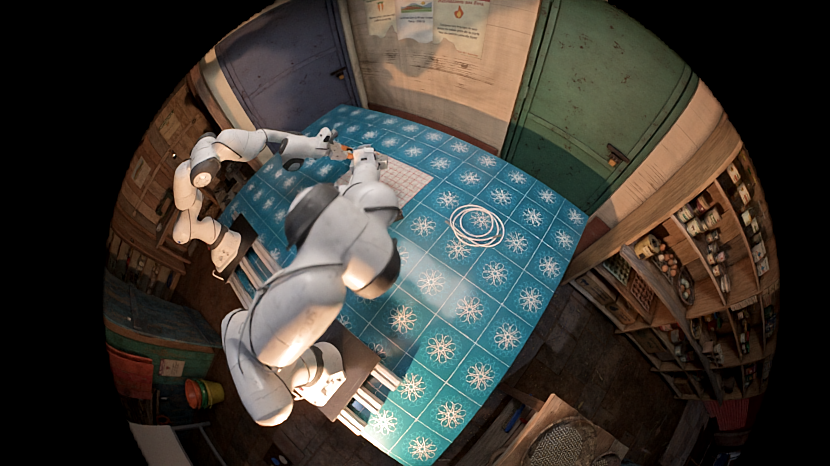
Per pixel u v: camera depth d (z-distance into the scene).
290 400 0.339
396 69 1.064
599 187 1.096
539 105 0.895
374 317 0.743
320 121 1.052
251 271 0.739
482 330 0.737
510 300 0.763
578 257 1.609
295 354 0.287
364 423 0.640
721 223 0.424
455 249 0.807
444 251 0.804
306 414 1.398
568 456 0.679
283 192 0.889
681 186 0.485
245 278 0.774
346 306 0.751
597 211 1.205
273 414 0.285
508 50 0.619
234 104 0.583
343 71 1.090
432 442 0.641
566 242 0.826
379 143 0.959
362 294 0.356
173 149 0.686
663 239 0.886
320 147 0.634
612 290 1.368
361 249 0.306
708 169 0.272
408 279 0.777
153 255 0.990
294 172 0.924
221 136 0.303
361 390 0.644
